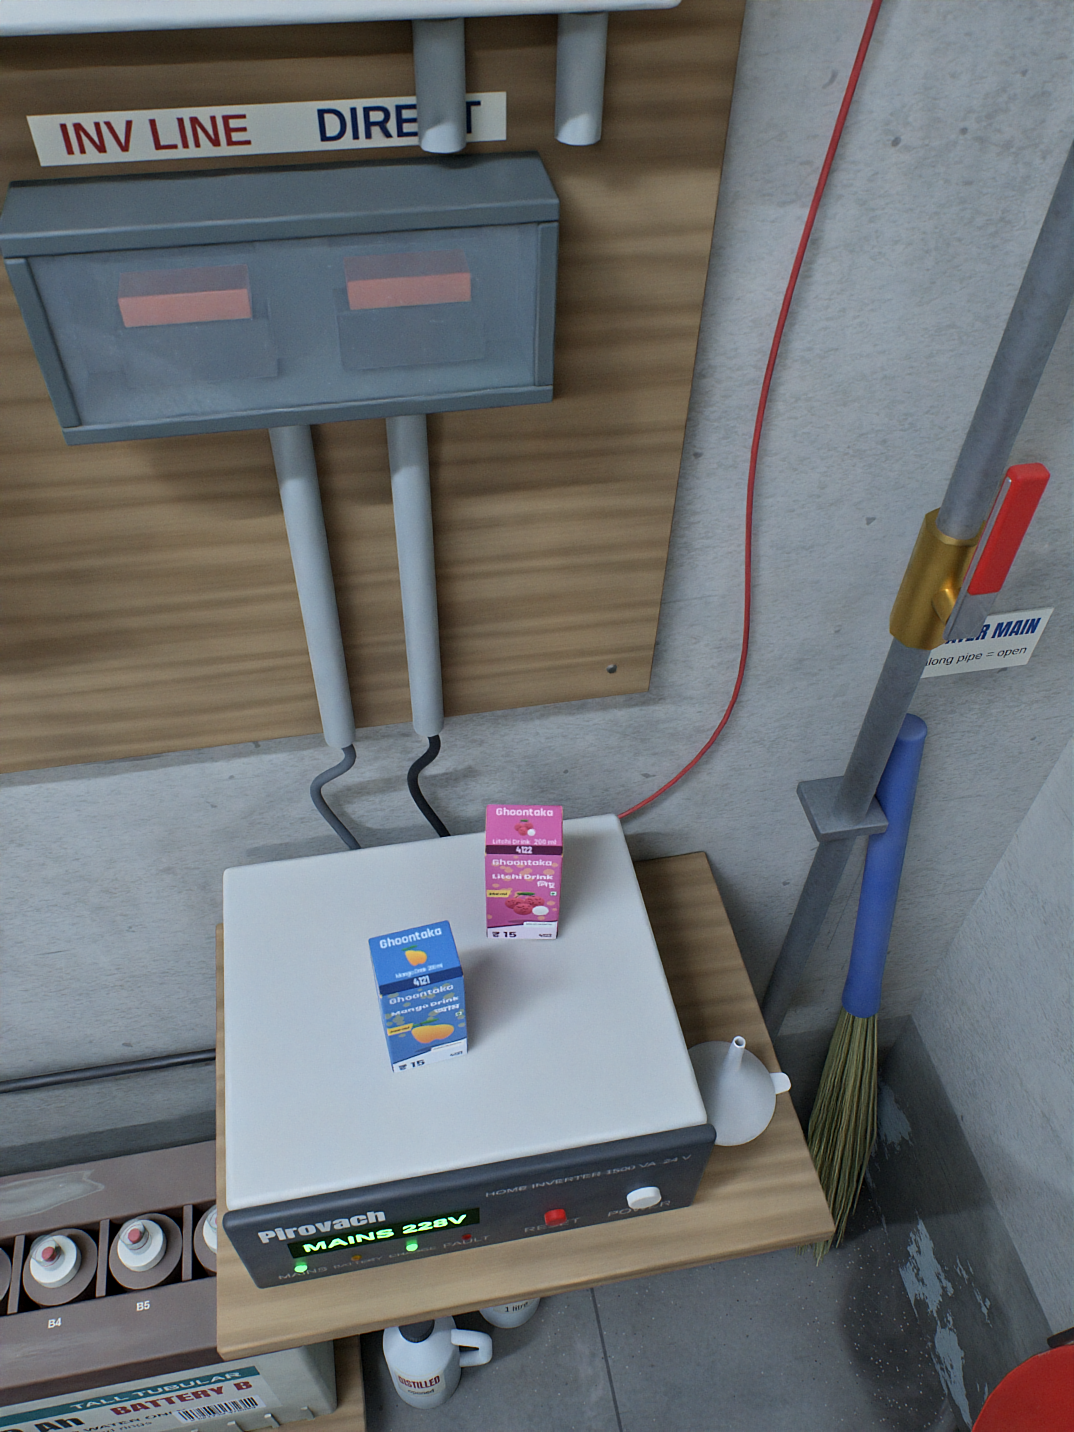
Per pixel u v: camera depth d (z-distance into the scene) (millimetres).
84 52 453
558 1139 702
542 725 843
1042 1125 1115
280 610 689
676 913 968
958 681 899
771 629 812
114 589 653
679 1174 739
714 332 622
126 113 471
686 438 672
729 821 987
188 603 671
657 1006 763
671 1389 1415
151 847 864
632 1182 734
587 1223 780
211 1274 1080
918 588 736
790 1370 1432
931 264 616
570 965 782
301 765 826
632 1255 784
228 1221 664
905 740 888
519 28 476
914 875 1121
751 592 780
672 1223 799
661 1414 1397
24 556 625
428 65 460
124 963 975
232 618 686
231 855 890
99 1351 1014
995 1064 1191
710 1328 1462
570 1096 720
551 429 628
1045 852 1050
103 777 796
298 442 578
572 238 548
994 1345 1273
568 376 605
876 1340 1456
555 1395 1408
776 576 773
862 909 1058
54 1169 1119
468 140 505
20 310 473
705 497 709
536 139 510
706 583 765
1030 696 932
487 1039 745
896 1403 1410
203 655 704
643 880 989
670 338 599
